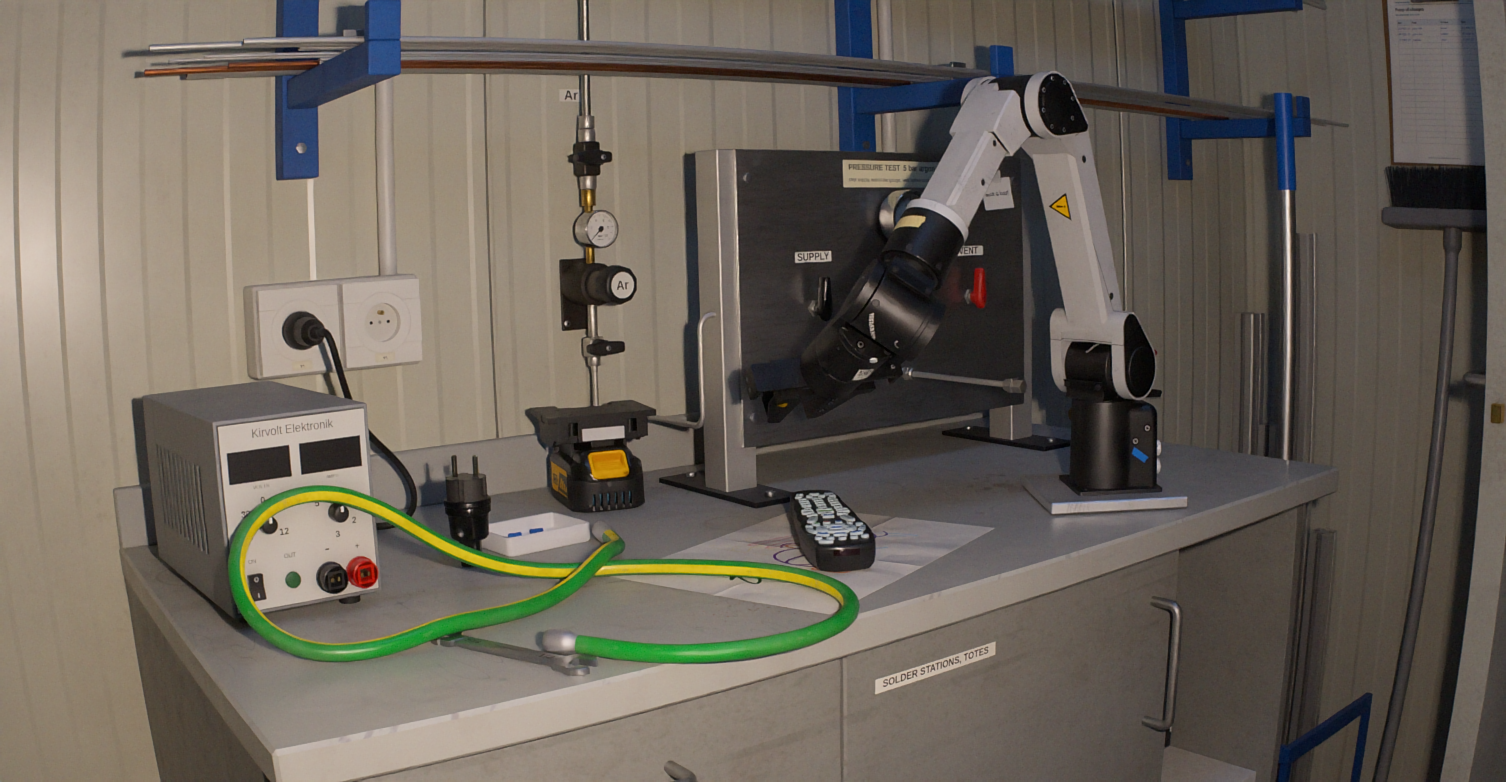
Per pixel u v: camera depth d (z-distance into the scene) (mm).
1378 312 2048
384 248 1292
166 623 950
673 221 1521
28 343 1088
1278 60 2149
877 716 1002
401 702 770
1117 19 1986
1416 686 2024
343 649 837
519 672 829
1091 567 1099
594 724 814
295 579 930
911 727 1027
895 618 960
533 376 1431
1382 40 1959
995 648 1078
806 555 1080
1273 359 2246
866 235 1435
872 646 950
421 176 1327
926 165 1480
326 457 944
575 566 1047
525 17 1378
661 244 1514
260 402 985
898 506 1292
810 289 1395
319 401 980
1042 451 1561
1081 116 1147
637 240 1494
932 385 1517
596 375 1435
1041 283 1915
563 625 931
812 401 1246
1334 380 2139
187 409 956
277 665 832
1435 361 1960
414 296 1279
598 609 970
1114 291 1232
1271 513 1286
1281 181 1591
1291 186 1586
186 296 1186
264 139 1218
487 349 1394
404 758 733
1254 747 1481
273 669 824
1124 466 1256
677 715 887
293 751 690
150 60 1133
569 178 1433
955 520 1222
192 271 1187
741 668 878
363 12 1265
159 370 1176
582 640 850
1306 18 2082
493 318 1395
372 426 1322
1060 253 1232
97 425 1140
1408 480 2025
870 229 1438
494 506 1340
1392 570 2062
